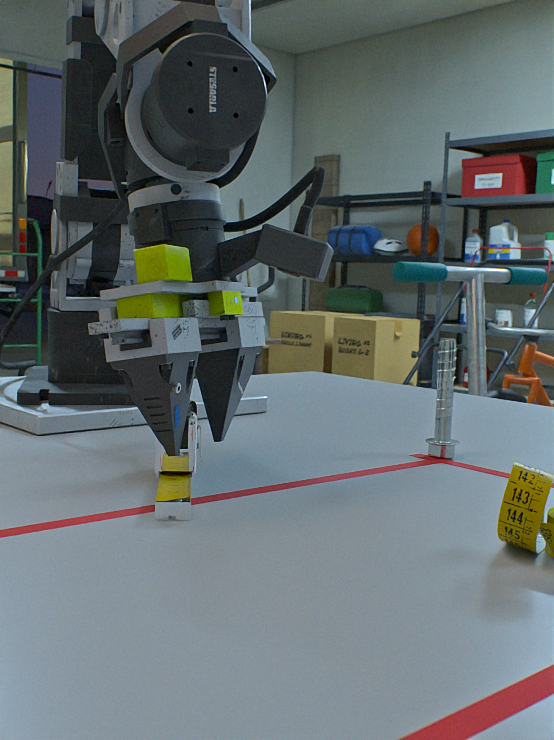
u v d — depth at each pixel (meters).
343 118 7.209
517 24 5.942
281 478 0.567
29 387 0.761
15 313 0.789
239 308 0.558
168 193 0.531
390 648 0.312
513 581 0.387
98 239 0.773
